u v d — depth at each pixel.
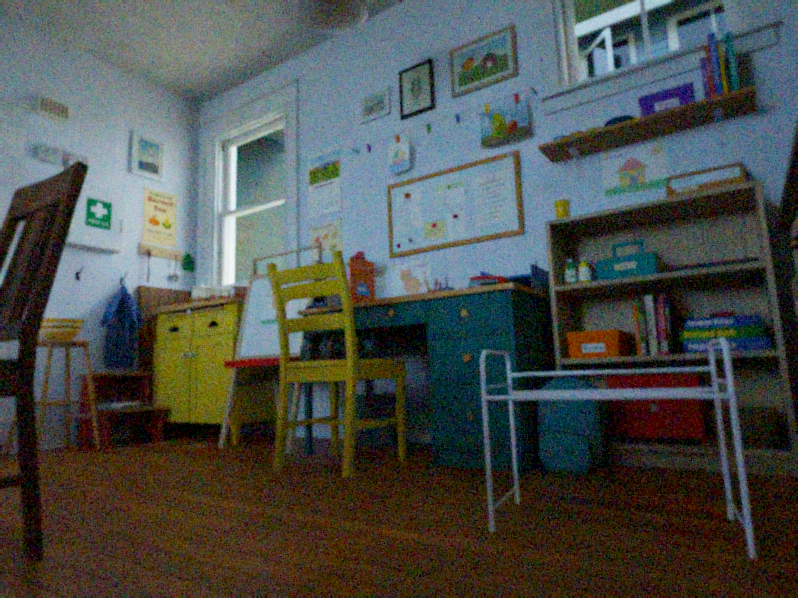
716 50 2.080
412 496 1.668
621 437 2.082
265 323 3.082
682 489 1.637
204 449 2.960
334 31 2.595
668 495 1.569
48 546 1.283
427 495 1.675
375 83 3.373
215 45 3.681
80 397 3.421
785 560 1.030
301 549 1.196
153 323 3.843
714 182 2.049
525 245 2.682
